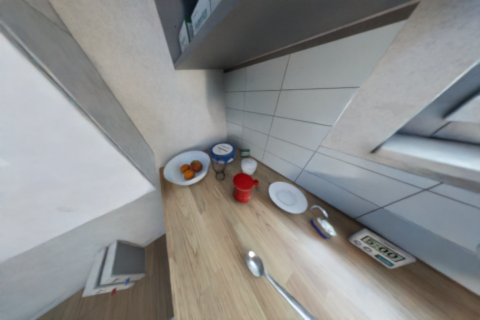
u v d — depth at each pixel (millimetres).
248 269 261
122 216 681
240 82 497
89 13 286
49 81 154
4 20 129
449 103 209
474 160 173
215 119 704
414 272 234
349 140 270
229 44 237
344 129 270
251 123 545
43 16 204
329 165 326
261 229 329
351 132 262
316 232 310
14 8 150
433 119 227
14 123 153
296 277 243
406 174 217
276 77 354
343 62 227
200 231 340
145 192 343
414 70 174
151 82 429
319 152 335
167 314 673
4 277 487
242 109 561
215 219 367
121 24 322
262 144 539
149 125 504
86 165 224
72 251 610
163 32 379
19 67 136
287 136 405
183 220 374
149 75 415
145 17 341
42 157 184
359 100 232
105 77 357
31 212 213
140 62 384
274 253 280
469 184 173
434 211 207
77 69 233
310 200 392
